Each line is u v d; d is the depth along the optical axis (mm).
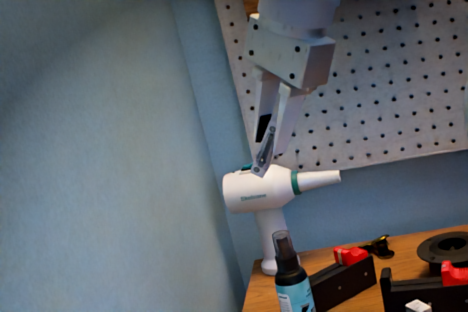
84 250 599
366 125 1045
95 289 610
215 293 1015
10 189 485
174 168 905
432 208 1123
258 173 809
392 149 1059
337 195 1126
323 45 677
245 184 1021
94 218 630
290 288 844
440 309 870
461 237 964
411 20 965
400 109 1029
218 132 1091
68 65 610
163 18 948
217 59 1036
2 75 487
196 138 1039
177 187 906
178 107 965
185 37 1023
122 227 696
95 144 654
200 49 1030
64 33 607
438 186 1105
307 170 1085
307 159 1077
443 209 1123
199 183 1019
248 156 1106
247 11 915
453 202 1116
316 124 1050
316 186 1025
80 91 632
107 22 723
